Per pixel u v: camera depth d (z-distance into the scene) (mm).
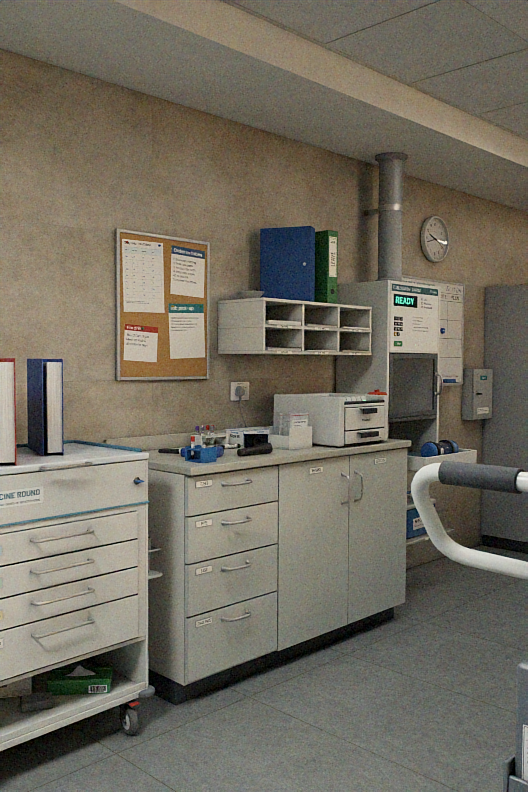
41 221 2876
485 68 3293
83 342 3025
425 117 3609
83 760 2443
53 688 2573
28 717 2416
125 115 3124
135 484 2567
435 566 4788
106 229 3081
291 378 3898
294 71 2959
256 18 2805
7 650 2244
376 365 3951
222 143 3504
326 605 3332
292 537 3157
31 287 2858
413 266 4637
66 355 2973
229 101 3282
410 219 4595
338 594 3388
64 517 2375
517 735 996
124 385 3172
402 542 3730
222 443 3447
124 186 3134
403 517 3727
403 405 4414
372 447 3492
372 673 3137
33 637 2304
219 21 2678
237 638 2953
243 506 3175
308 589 3242
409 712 2789
